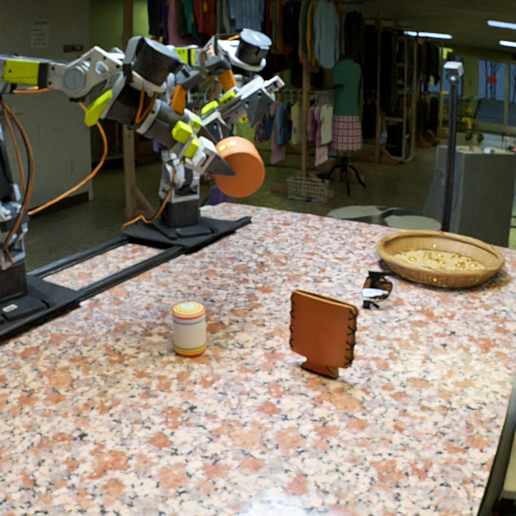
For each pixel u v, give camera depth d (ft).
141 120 2.609
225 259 4.098
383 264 4.012
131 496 1.746
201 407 2.301
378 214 5.821
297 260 4.084
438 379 2.486
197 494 1.778
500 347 2.756
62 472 1.832
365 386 2.455
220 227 4.588
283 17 15.487
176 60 2.448
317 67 16.152
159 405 2.305
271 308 3.279
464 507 1.649
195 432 2.129
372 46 22.222
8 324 2.801
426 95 29.146
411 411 2.247
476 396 2.323
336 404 2.323
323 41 15.028
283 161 23.817
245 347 2.821
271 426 2.176
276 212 5.408
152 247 4.364
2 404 2.217
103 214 15.274
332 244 4.455
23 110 13.793
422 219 5.985
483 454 1.921
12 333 2.850
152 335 2.931
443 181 9.220
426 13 26.446
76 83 2.457
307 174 17.119
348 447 2.033
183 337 2.676
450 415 2.198
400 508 1.683
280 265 3.981
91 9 20.652
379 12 21.400
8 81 2.529
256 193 17.665
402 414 2.230
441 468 1.869
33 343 2.789
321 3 14.491
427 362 2.644
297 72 18.805
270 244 4.443
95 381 2.466
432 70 30.866
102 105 2.506
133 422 2.176
